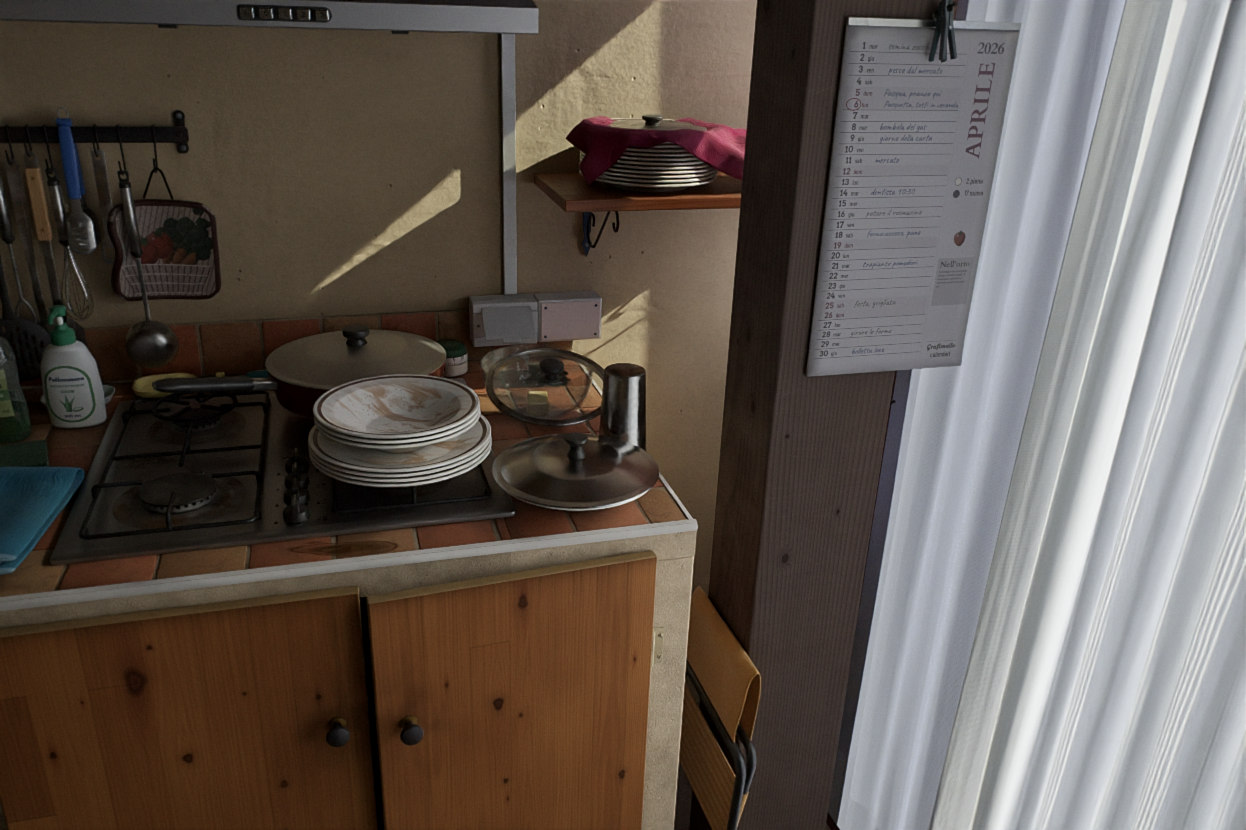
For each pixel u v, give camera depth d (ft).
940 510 5.041
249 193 5.518
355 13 3.836
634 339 6.524
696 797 6.181
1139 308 3.831
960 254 4.557
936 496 5.135
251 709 4.091
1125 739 3.869
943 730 5.256
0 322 5.261
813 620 5.208
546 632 4.312
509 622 4.224
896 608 5.484
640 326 6.500
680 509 4.539
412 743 4.163
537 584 4.200
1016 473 4.374
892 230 4.409
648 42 5.807
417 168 5.716
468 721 4.350
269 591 3.979
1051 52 4.131
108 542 4.052
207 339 5.717
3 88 5.003
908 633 5.477
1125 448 3.859
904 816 5.670
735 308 4.965
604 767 4.737
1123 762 3.894
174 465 4.706
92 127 5.073
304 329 5.850
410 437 4.245
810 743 5.558
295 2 3.764
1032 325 4.380
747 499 5.011
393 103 5.544
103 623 3.770
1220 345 3.454
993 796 4.805
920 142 4.280
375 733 7.158
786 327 4.477
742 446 5.019
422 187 5.765
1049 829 4.274
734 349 5.019
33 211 5.083
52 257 5.203
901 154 4.278
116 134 5.116
